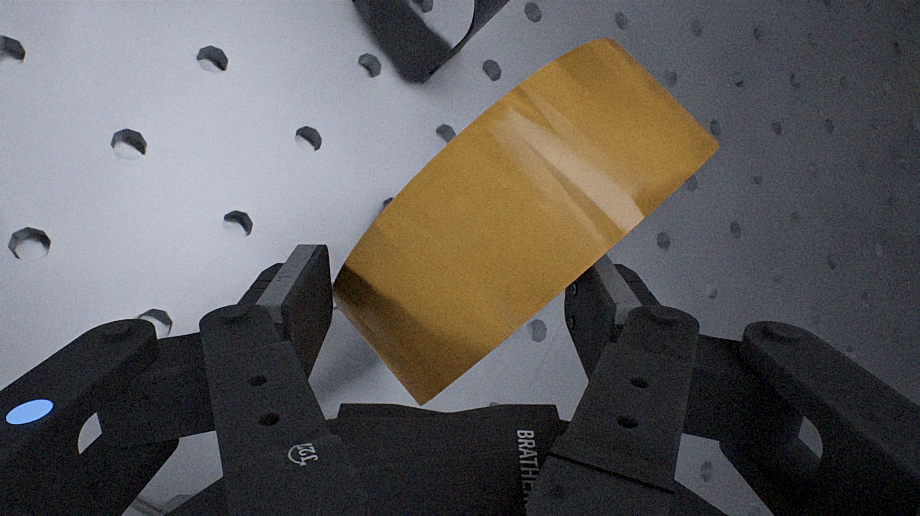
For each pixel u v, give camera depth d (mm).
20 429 74
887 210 496
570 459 58
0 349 200
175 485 220
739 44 426
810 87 464
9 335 202
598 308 116
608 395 72
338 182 266
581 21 352
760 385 94
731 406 97
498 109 119
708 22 412
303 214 257
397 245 125
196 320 231
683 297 364
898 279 490
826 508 80
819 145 459
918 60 560
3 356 201
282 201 253
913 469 67
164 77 237
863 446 73
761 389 94
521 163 117
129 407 96
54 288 210
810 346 93
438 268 122
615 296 113
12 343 202
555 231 115
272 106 256
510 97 119
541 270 115
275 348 83
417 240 123
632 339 95
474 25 242
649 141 122
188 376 97
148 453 98
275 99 257
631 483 55
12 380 201
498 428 75
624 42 368
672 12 394
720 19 419
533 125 118
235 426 66
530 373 303
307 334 124
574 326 138
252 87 253
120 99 228
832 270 446
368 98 279
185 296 230
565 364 314
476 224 118
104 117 225
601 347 114
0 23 212
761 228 411
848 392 81
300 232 255
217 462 228
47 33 219
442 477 67
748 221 405
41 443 75
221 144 244
